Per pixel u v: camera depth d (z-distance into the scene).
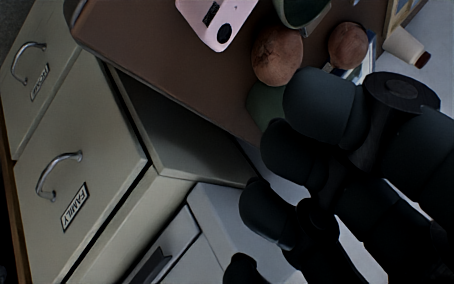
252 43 0.373
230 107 0.440
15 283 1.341
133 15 0.242
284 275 0.513
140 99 0.519
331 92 0.063
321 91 0.064
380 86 0.062
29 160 0.594
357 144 0.064
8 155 0.719
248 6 0.241
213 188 0.523
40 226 0.524
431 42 0.749
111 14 0.230
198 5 0.239
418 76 0.752
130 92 0.503
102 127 0.475
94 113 0.495
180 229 0.490
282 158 0.083
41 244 0.511
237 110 0.460
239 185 0.670
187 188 0.500
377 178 0.073
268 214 0.089
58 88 0.606
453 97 0.703
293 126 0.071
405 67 0.772
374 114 0.060
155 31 0.266
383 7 0.572
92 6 0.217
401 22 0.660
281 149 0.083
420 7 0.723
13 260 1.402
